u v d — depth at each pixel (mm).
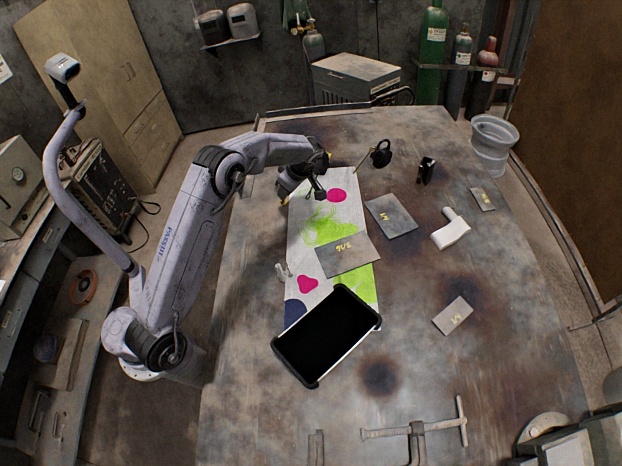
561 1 1017
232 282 720
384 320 611
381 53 2285
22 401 1045
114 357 1454
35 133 1390
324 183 909
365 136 1054
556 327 516
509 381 472
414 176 887
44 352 1112
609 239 1069
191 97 2605
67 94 521
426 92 2323
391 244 736
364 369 548
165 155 2534
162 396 1298
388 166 930
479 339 544
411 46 2206
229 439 478
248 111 2788
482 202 780
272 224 828
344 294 629
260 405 522
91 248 1971
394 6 1921
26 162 940
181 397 1294
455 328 571
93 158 1610
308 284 692
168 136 2585
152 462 1061
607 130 994
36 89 1342
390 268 692
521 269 630
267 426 492
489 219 744
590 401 933
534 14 1284
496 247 683
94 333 1338
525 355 497
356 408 499
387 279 675
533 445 322
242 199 909
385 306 632
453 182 852
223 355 599
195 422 1206
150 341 348
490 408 447
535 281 601
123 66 1769
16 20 1028
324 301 624
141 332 358
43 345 1120
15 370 1082
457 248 700
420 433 426
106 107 1666
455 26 1998
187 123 2854
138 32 1924
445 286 639
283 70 2438
